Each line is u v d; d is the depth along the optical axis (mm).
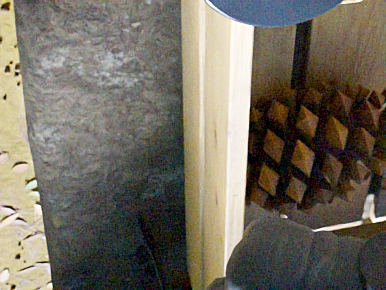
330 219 694
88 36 519
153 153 602
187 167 579
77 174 595
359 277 90
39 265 1784
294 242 93
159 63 549
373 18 559
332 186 556
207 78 442
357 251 93
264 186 529
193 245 607
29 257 1762
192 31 472
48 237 646
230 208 442
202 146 506
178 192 637
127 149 592
